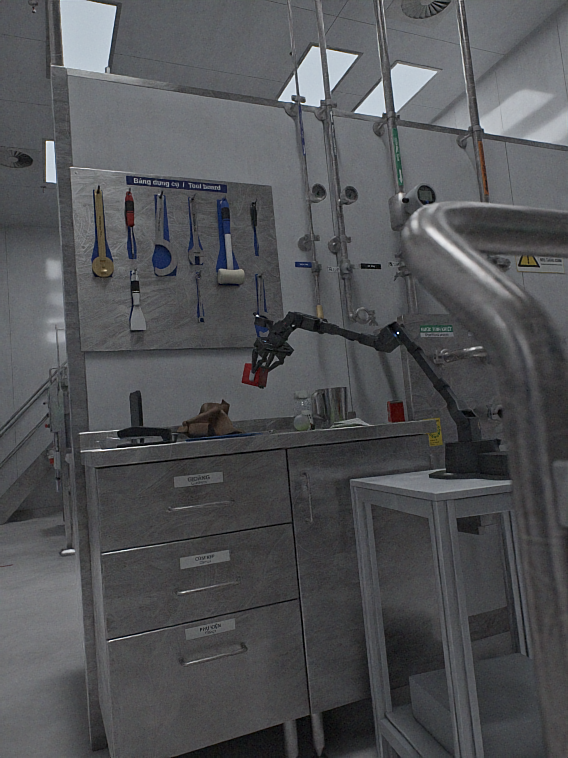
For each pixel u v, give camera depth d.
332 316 2.204
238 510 1.486
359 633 1.578
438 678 1.427
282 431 2.046
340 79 6.194
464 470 1.346
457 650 1.079
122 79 1.990
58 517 8.259
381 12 2.329
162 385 1.919
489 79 6.337
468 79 2.486
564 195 2.787
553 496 0.181
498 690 1.336
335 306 2.215
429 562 1.692
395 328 1.491
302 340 2.142
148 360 1.911
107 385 1.850
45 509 8.974
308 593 1.534
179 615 1.398
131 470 1.394
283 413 2.077
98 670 1.649
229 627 1.441
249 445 1.487
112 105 1.966
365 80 6.271
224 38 5.411
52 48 1.943
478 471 1.329
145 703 1.344
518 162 2.692
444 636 1.106
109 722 1.357
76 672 2.341
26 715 1.991
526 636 1.601
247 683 1.442
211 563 1.442
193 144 2.065
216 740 1.397
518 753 1.178
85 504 1.781
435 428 1.721
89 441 1.793
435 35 5.644
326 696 1.519
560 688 0.179
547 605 0.181
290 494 1.553
